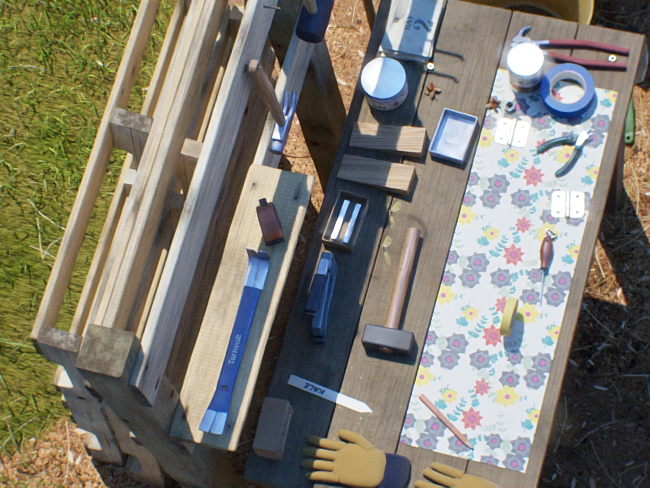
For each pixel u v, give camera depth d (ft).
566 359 13.422
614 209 16.653
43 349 12.897
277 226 12.613
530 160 13.960
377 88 14.050
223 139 11.990
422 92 14.326
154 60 17.808
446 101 14.214
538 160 13.952
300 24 13.126
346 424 13.468
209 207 12.007
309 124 15.323
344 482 13.268
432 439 13.344
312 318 13.488
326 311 13.670
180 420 12.436
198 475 13.470
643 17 17.315
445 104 14.207
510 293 13.633
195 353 12.580
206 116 15.147
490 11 14.420
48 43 17.910
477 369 13.474
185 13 15.162
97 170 13.257
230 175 14.594
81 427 15.261
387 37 14.371
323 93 14.709
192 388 12.501
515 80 13.941
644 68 16.976
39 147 17.640
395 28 14.387
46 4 18.145
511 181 13.924
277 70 17.616
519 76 13.836
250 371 12.488
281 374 13.657
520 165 13.957
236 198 15.542
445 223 13.886
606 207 16.660
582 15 16.852
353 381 13.569
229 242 12.818
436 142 14.101
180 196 14.291
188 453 12.823
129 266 11.877
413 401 13.455
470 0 17.184
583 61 14.122
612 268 16.547
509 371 13.438
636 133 16.943
